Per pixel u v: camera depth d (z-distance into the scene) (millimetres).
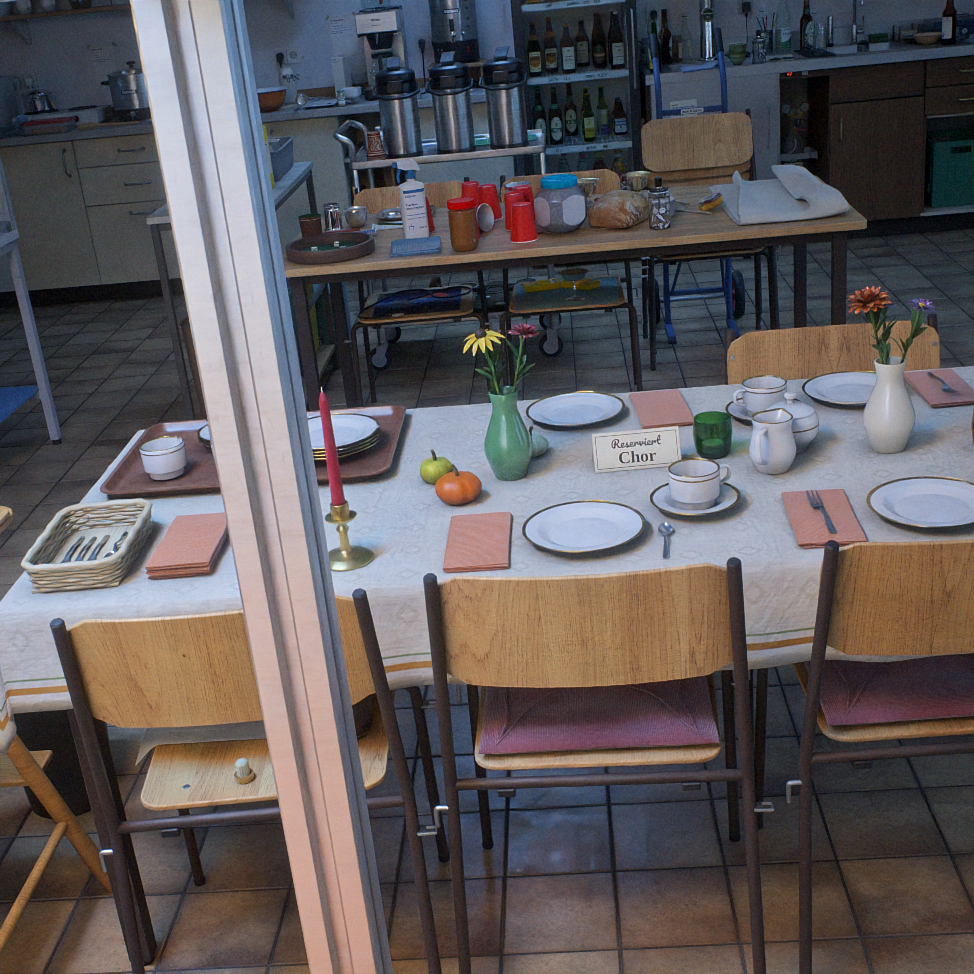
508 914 2372
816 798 2600
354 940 754
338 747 704
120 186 6869
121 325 6635
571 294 4602
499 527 2099
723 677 2323
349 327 5766
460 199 4019
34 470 4774
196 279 608
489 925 2350
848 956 2200
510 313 4533
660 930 2298
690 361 5235
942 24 6475
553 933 2316
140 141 6775
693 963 2218
